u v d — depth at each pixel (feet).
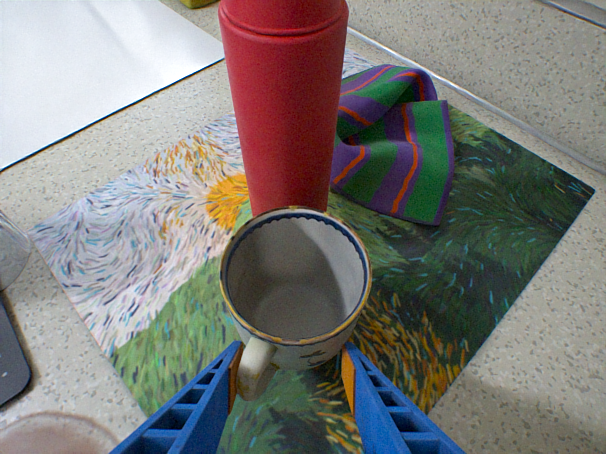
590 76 0.931
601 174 1.036
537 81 1.033
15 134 1.070
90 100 1.157
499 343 0.767
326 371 0.725
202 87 1.212
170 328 0.766
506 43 1.035
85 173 1.001
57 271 0.831
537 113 1.084
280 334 0.733
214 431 0.389
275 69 0.474
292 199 0.702
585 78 0.942
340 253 0.662
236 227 0.908
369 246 0.884
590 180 1.022
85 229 0.895
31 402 0.688
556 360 0.749
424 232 0.911
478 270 0.856
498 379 0.728
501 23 1.014
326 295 0.771
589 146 1.029
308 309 0.763
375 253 0.874
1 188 0.968
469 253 0.881
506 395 0.711
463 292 0.825
